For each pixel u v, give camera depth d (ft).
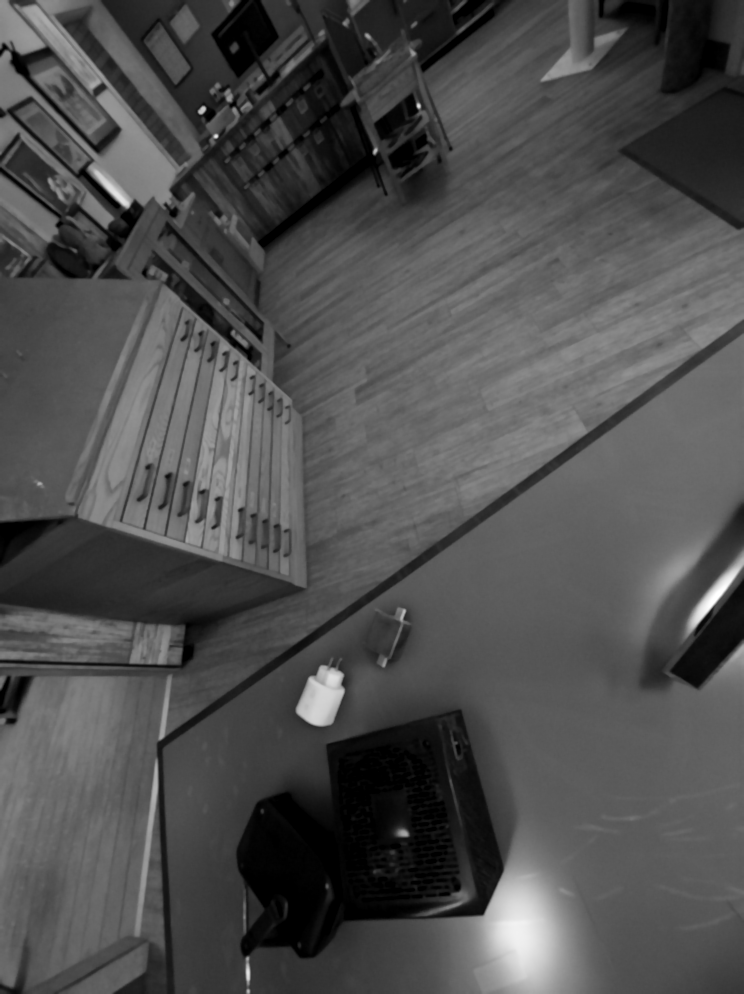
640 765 1.064
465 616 1.501
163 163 11.472
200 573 4.373
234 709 1.871
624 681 1.166
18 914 5.799
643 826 1.008
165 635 6.062
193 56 12.888
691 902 0.906
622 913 0.956
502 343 5.732
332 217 11.308
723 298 4.317
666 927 0.908
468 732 1.322
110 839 5.491
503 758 1.238
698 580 1.177
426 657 1.509
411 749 1.130
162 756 1.979
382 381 6.756
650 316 4.693
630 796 1.047
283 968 1.283
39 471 3.079
